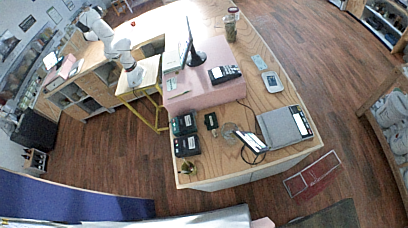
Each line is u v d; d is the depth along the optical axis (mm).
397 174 1026
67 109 2076
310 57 2271
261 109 926
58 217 567
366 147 1458
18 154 1862
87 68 1634
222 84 874
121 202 1177
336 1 2796
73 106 2065
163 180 1821
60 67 1617
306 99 1952
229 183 1156
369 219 1069
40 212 475
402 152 1008
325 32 2509
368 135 1513
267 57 1109
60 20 3421
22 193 419
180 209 1623
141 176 1892
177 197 1696
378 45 2132
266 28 2794
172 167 1882
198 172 825
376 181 1236
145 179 1864
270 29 2761
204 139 908
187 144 839
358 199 1224
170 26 1596
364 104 1489
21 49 2138
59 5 3306
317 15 2819
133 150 2093
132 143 2150
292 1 3240
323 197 1365
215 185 1086
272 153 795
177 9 1804
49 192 580
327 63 2156
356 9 2404
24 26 2142
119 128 2326
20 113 1907
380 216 1032
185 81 938
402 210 943
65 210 635
